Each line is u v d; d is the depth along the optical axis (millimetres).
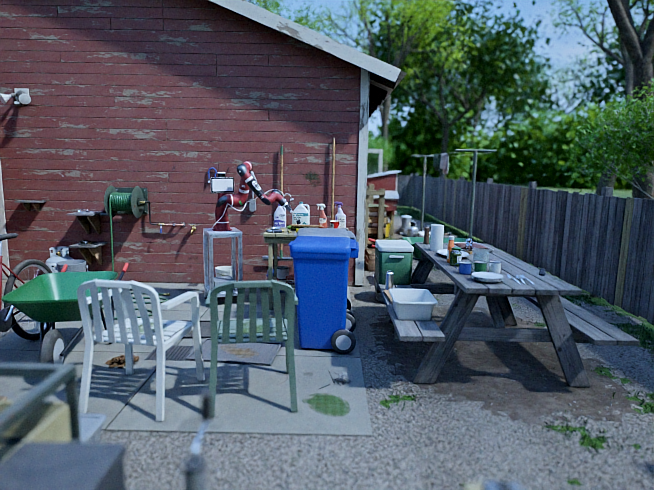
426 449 2565
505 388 3300
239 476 2316
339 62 5609
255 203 5814
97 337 2842
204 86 5663
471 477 2342
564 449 2590
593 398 3173
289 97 5675
